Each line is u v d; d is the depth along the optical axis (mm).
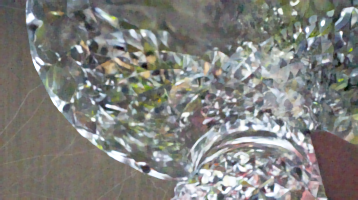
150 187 220
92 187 211
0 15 170
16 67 179
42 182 202
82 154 203
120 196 217
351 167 61
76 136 198
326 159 65
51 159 199
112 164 209
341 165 62
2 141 189
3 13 170
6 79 180
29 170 198
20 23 173
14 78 181
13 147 192
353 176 59
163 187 222
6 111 185
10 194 200
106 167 209
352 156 63
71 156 201
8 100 183
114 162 209
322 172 63
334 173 61
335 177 61
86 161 204
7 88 181
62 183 205
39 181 201
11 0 169
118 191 216
